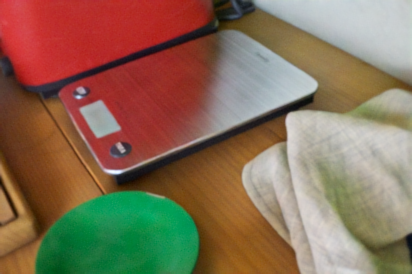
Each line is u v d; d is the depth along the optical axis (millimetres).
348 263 288
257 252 349
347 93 492
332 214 315
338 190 346
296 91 459
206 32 606
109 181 425
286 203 360
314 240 311
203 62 519
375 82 503
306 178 350
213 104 456
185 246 342
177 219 363
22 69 519
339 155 375
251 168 414
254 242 356
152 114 454
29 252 369
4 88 578
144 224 370
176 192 406
